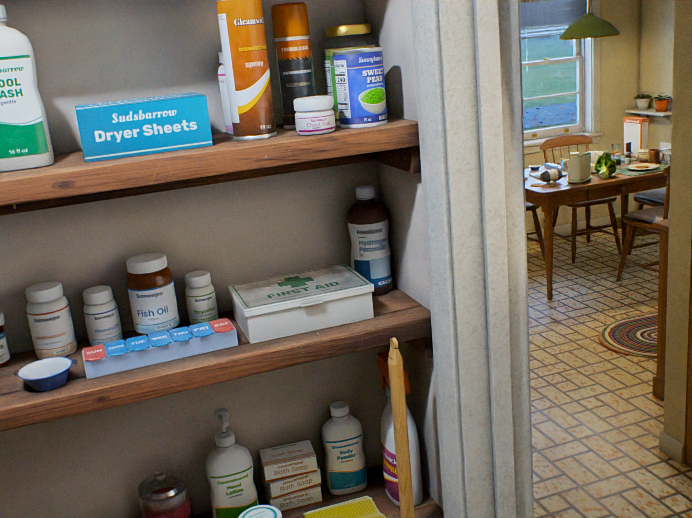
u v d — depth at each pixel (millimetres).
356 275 1294
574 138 6024
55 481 1333
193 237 1311
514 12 1085
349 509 1396
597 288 5221
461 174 1118
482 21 1061
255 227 1342
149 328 1238
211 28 1240
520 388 1244
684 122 2819
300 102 1118
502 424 1235
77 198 1199
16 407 1064
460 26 1063
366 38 1326
